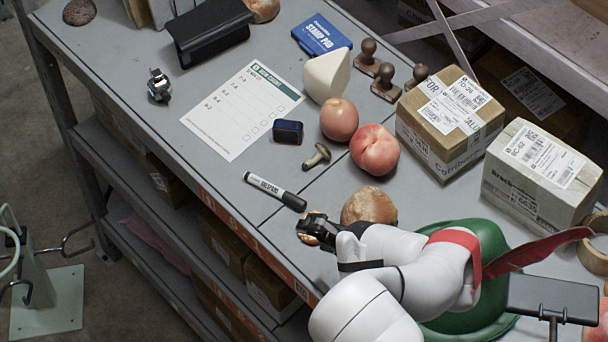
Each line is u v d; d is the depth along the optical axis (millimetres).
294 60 1877
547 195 1542
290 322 1915
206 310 2310
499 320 1523
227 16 1835
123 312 2547
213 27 1816
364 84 1840
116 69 1854
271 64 1869
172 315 2544
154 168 2035
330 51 1869
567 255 1606
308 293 1568
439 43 2199
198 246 2023
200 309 2328
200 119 1776
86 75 1851
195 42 1795
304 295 1589
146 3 1902
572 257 1603
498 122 1680
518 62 1954
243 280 1949
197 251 2015
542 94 1900
